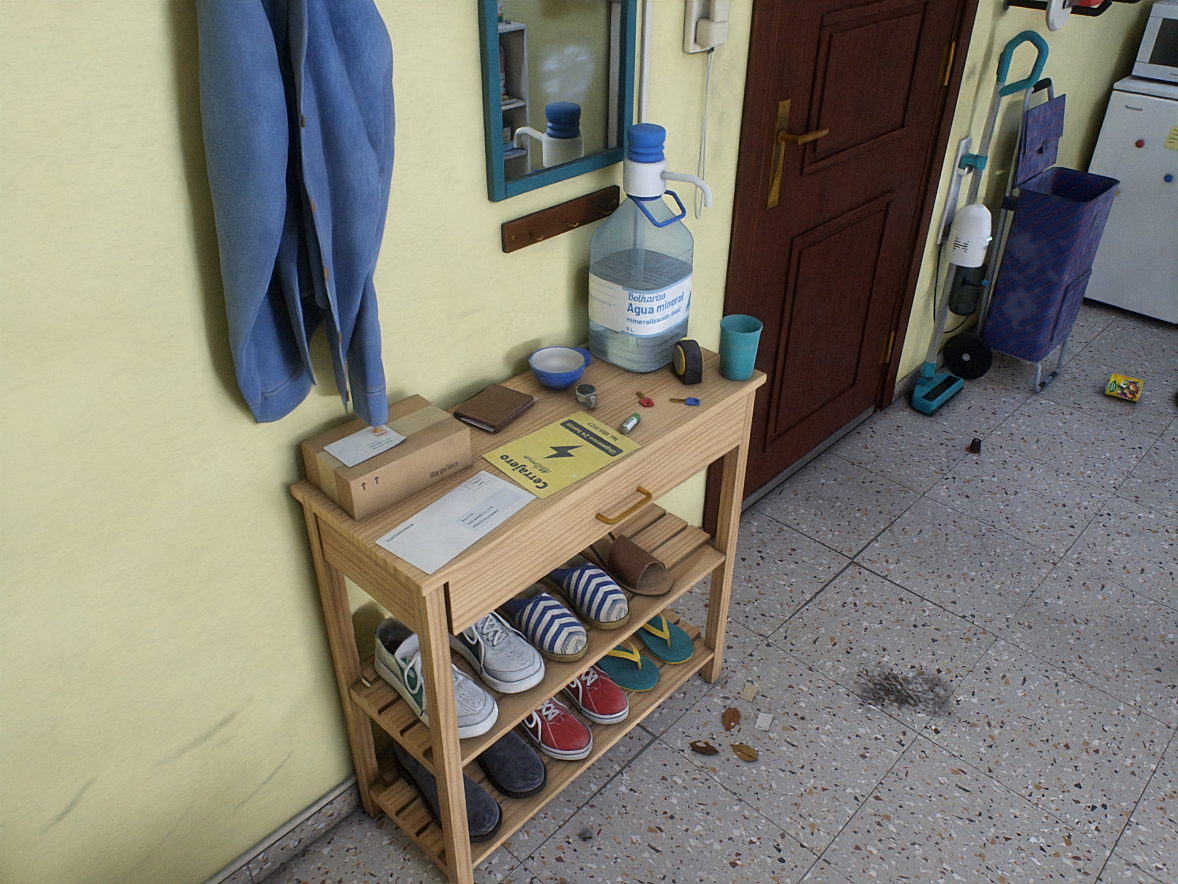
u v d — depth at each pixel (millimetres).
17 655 1217
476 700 1534
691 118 1803
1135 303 3687
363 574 1395
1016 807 1883
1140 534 2608
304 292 1193
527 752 1799
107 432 1188
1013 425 3068
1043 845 1814
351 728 1712
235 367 1213
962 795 1905
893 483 2793
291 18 1004
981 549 2546
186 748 1490
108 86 1033
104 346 1143
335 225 1176
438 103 1362
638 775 1935
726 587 1987
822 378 2697
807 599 2375
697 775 1936
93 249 1089
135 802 1457
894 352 3006
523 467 1459
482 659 1620
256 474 1382
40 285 1062
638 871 1759
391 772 1810
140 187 1100
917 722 2057
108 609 1289
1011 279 3087
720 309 2152
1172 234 3502
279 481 1418
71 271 1081
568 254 1696
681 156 1826
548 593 1832
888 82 2303
